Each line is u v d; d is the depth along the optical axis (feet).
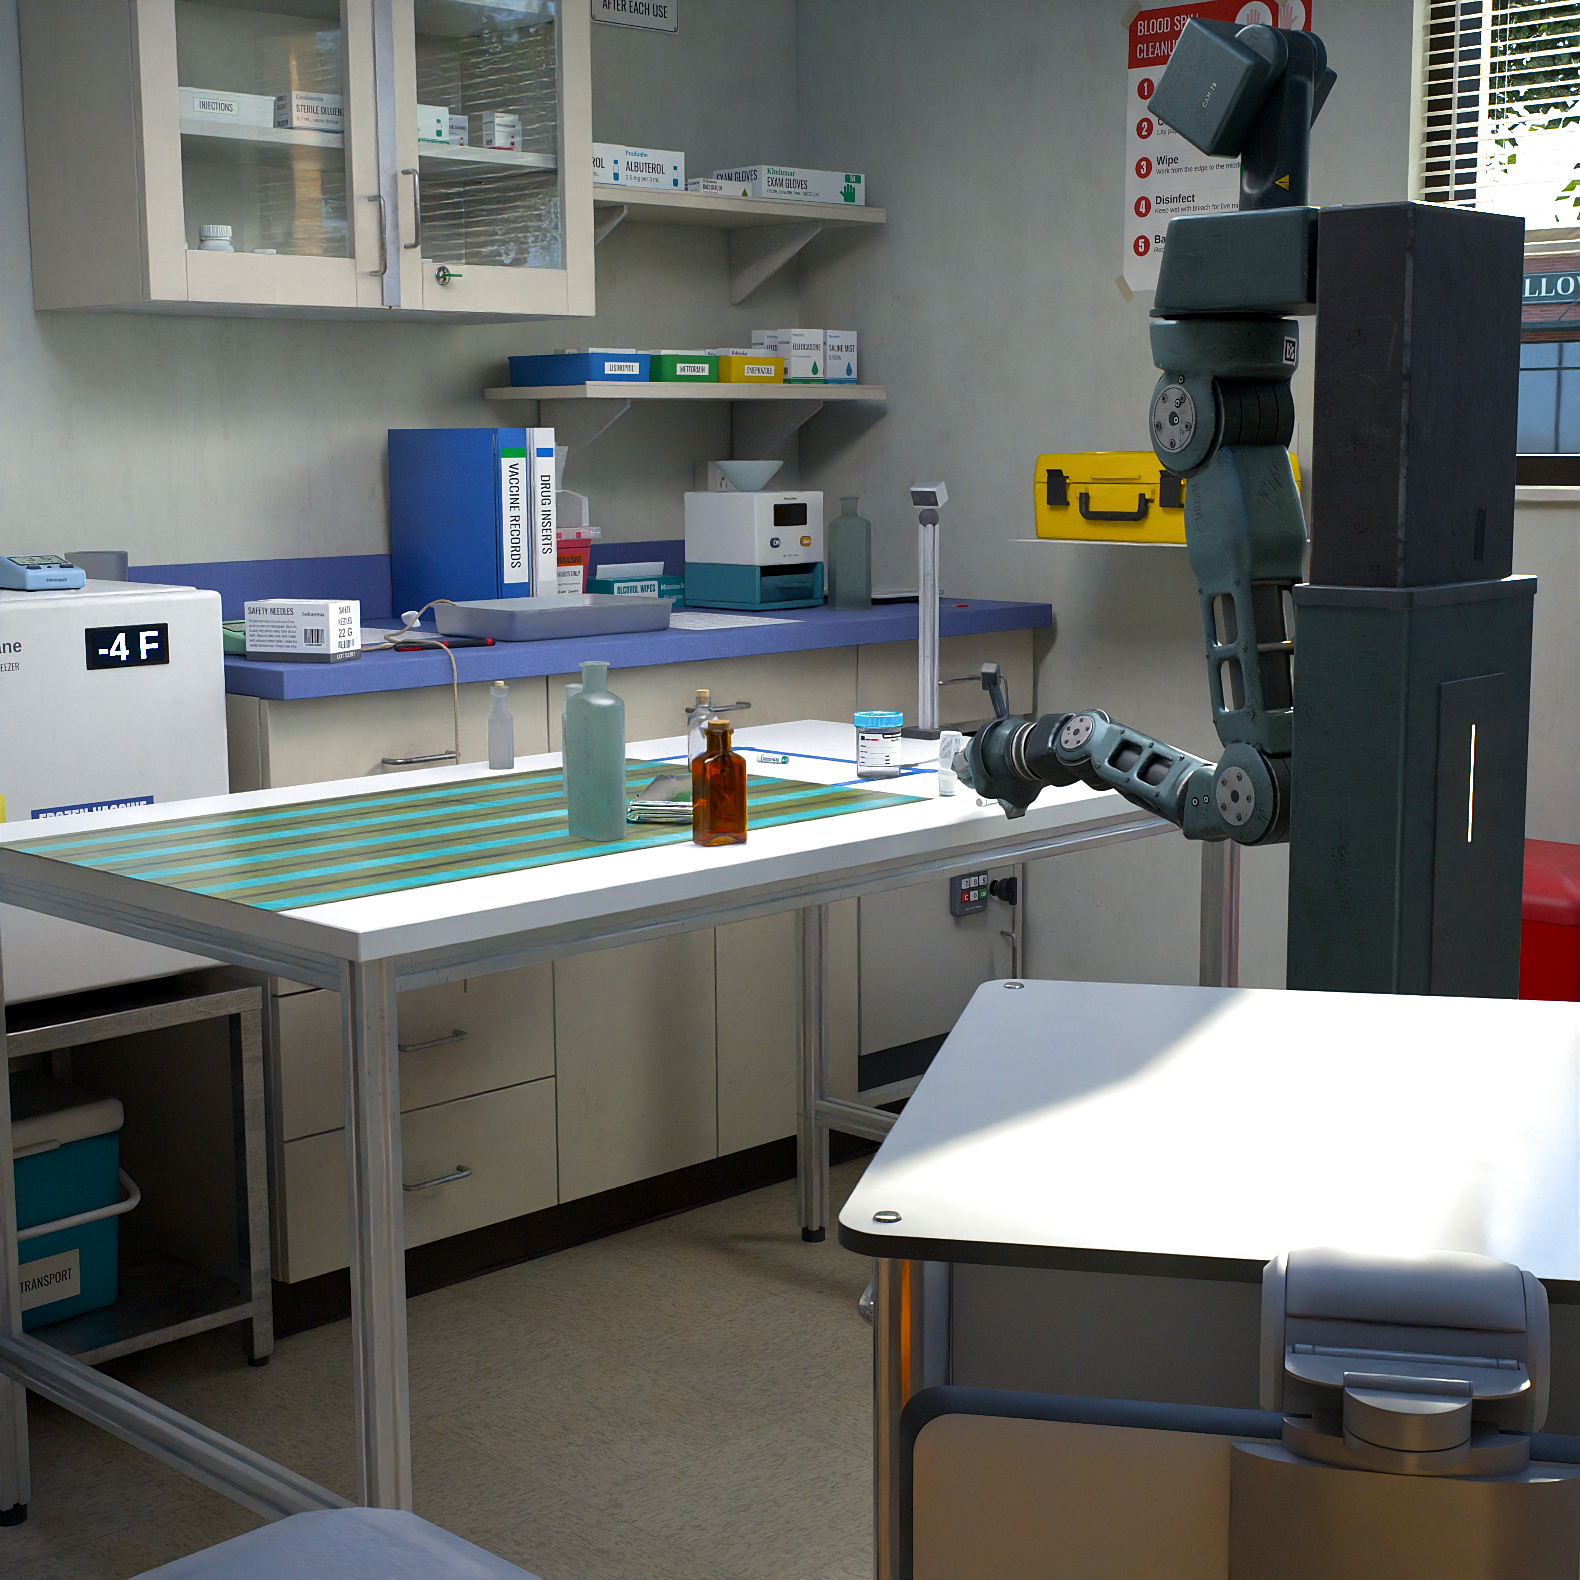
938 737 10.668
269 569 11.895
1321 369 6.540
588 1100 11.264
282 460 11.974
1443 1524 2.636
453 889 7.238
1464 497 6.673
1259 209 6.638
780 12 14.051
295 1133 10.121
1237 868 9.771
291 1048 10.064
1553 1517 2.627
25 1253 9.694
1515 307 6.792
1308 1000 4.327
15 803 9.158
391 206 11.040
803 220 13.376
